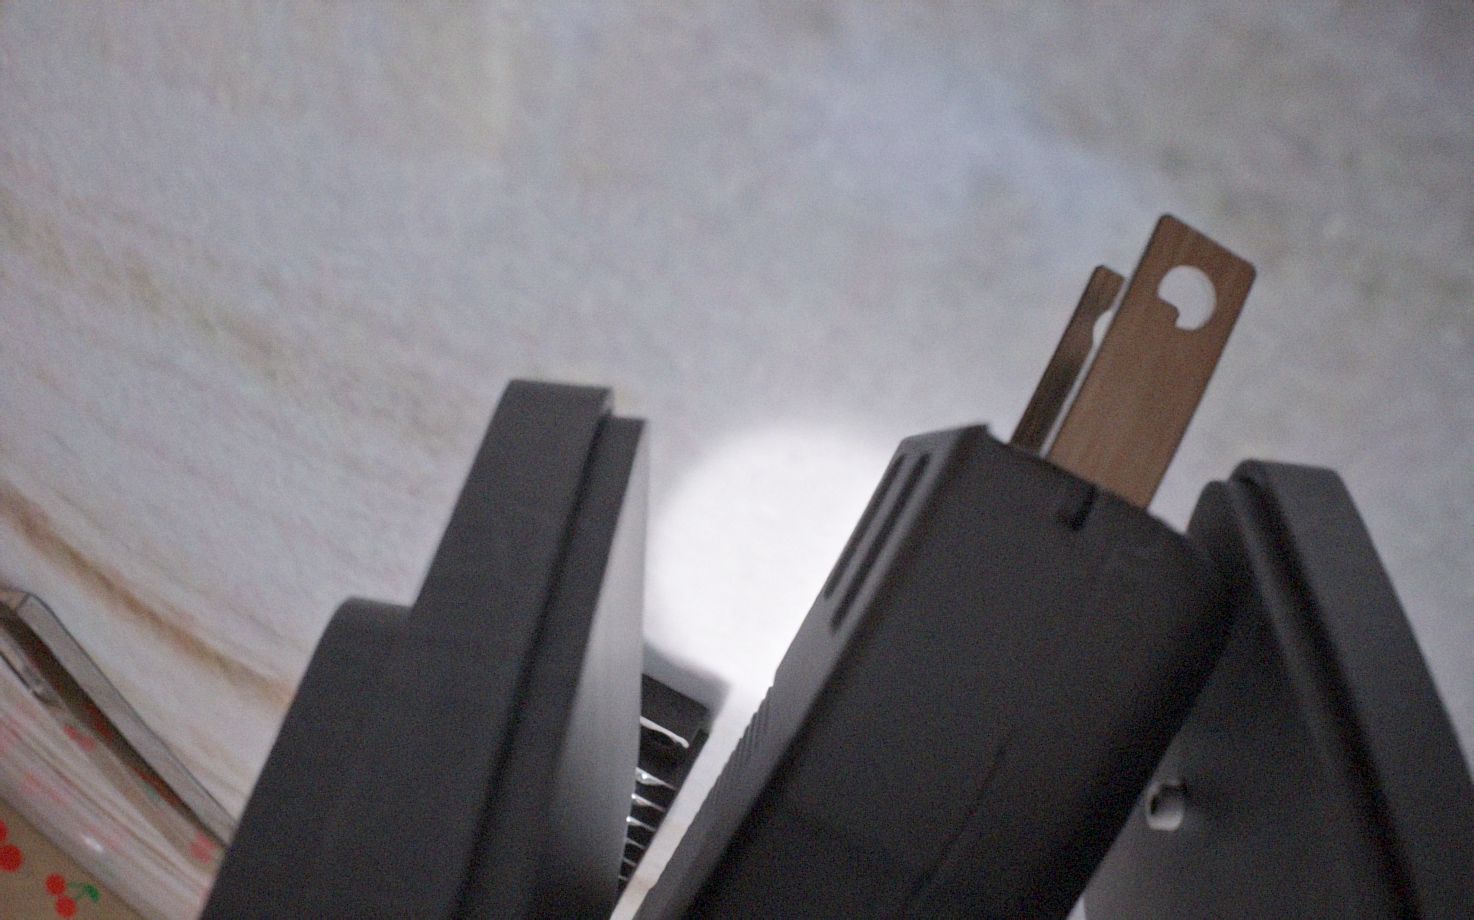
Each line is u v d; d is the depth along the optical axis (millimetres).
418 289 151
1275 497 54
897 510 62
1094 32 93
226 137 148
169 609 269
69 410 226
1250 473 58
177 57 142
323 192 147
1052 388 70
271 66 136
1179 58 91
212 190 156
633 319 138
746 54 109
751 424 141
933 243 114
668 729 182
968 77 101
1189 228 57
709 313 133
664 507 158
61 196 176
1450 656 116
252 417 190
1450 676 118
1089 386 58
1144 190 101
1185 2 88
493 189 134
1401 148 86
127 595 279
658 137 120
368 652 53
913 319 121
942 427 129
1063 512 51
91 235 179
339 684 51
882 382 128
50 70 156
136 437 217
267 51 135
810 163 114
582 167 127
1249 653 50
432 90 128
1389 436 104
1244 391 109
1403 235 91
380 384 168
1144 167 99
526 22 117
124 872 641
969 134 105
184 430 205
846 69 106
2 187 183
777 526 151
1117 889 63
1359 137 87
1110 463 57
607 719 54
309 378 175
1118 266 107
